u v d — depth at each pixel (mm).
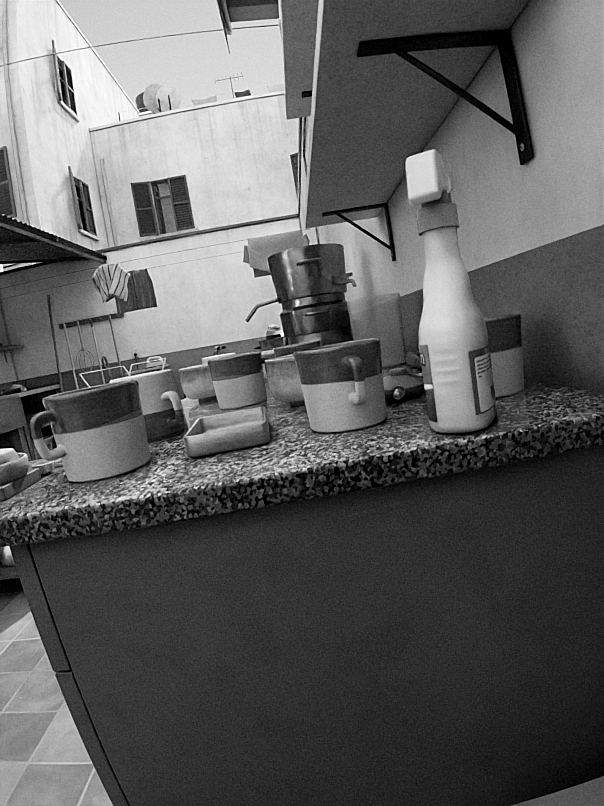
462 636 376
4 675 1381
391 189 986
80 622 361
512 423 361
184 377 866
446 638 375
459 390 346
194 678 372
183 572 358
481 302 657
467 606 372
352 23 392
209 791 390
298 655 372
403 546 362
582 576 373
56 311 5487
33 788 918
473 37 430
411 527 360
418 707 384
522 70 426
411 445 349
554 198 429
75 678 373
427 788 399
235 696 376
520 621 376
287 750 386
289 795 394
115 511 334
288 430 481
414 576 366
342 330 1476
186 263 5474
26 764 997
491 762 398
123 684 371
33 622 1710
